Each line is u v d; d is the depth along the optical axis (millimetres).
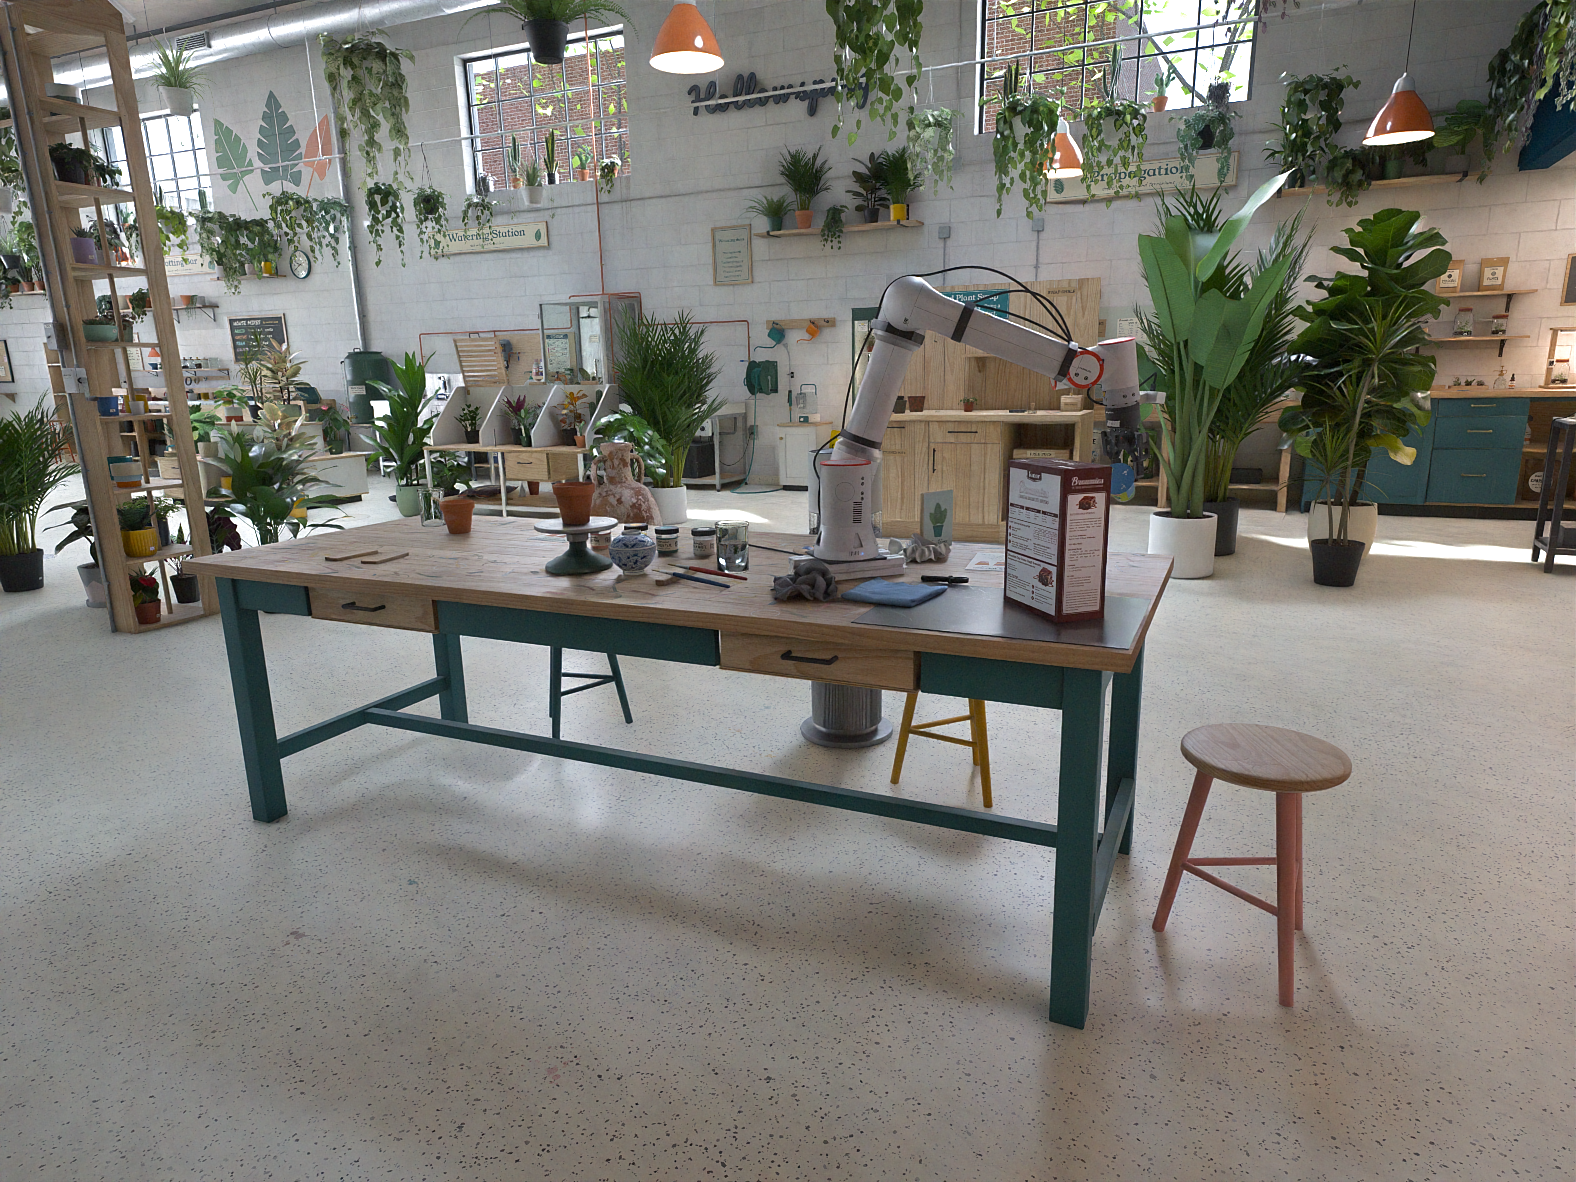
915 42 4794
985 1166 1559
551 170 10636
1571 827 2619
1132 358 2181
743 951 2137
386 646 4568
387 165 11511
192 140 12962
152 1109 1726
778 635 1900
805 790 2463
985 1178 1537
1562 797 2792
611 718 3567
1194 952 2102
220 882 2483
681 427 7632
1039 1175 1541
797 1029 1885
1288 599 5067
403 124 6308
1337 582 5301
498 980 2057
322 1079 1785
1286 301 5504
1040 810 2770
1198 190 8072
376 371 11837
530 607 2150
